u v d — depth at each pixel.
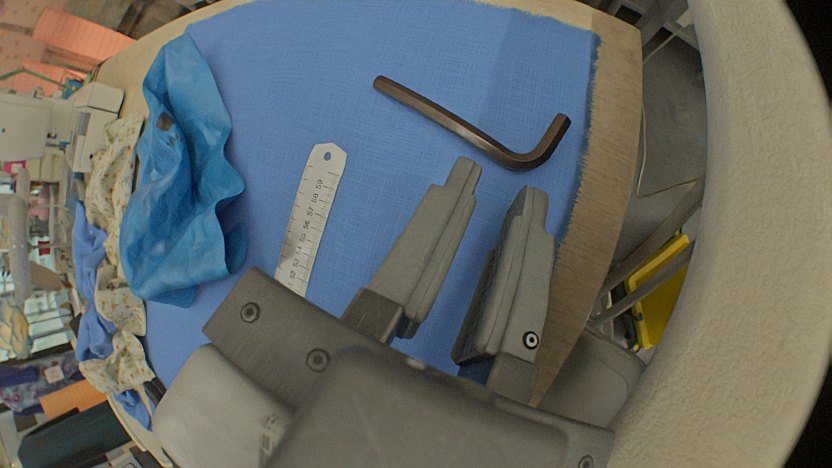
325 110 0.169
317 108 0.170
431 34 0.146
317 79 0.169
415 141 0.153
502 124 0.139
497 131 0.140
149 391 0.245
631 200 0.685
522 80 0.133
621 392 0.117
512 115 0.137
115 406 0.393
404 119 0.154
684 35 0.384
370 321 0.056
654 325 0.510
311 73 0.171
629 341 0.639
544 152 0.124
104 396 0.898
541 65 0.128
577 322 0.132
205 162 0.195
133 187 0.260
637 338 0.603
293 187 0.178
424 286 0.064
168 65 0.162
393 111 0.156
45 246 0.245
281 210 0.182
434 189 0.084
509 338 0.056
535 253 0.071
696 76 0.505
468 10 0.137
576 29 0.117
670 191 0.626
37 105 0.124
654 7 0.312
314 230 0.173
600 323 0.374
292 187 0.178
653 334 0.521
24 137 0.118
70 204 0.285
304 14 0.171
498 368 0.051
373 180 0.162
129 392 0.317
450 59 0.144
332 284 0.173
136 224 0.146
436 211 0.078
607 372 0.135
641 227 0.677
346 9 0.161
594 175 0.126
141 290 0.136
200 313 0.219
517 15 0.128
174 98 0.181
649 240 0.231
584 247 0.130
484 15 0.135
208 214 0.152
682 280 0.415
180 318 0.233
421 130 0.152
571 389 0.160
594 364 0.148
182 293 0.190
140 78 0.264
